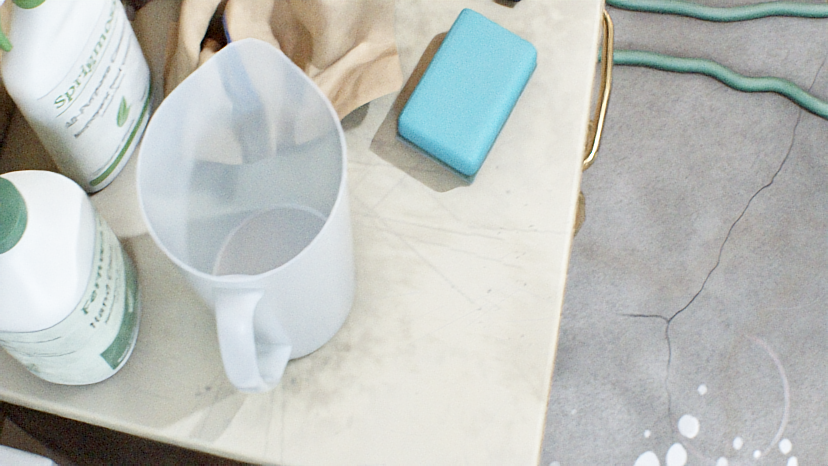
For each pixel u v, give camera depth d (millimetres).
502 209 940
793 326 1789
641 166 1877
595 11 991
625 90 1918
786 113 1898
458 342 908
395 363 905
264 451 887
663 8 1944
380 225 939
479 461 880
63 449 1185
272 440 889
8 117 982
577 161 951
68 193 791
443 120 927
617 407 1761
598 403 1764
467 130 924
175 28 997
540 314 913
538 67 977
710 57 1932
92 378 887
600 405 1763
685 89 1916
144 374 908
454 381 899
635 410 1758
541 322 911
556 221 935
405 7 997
